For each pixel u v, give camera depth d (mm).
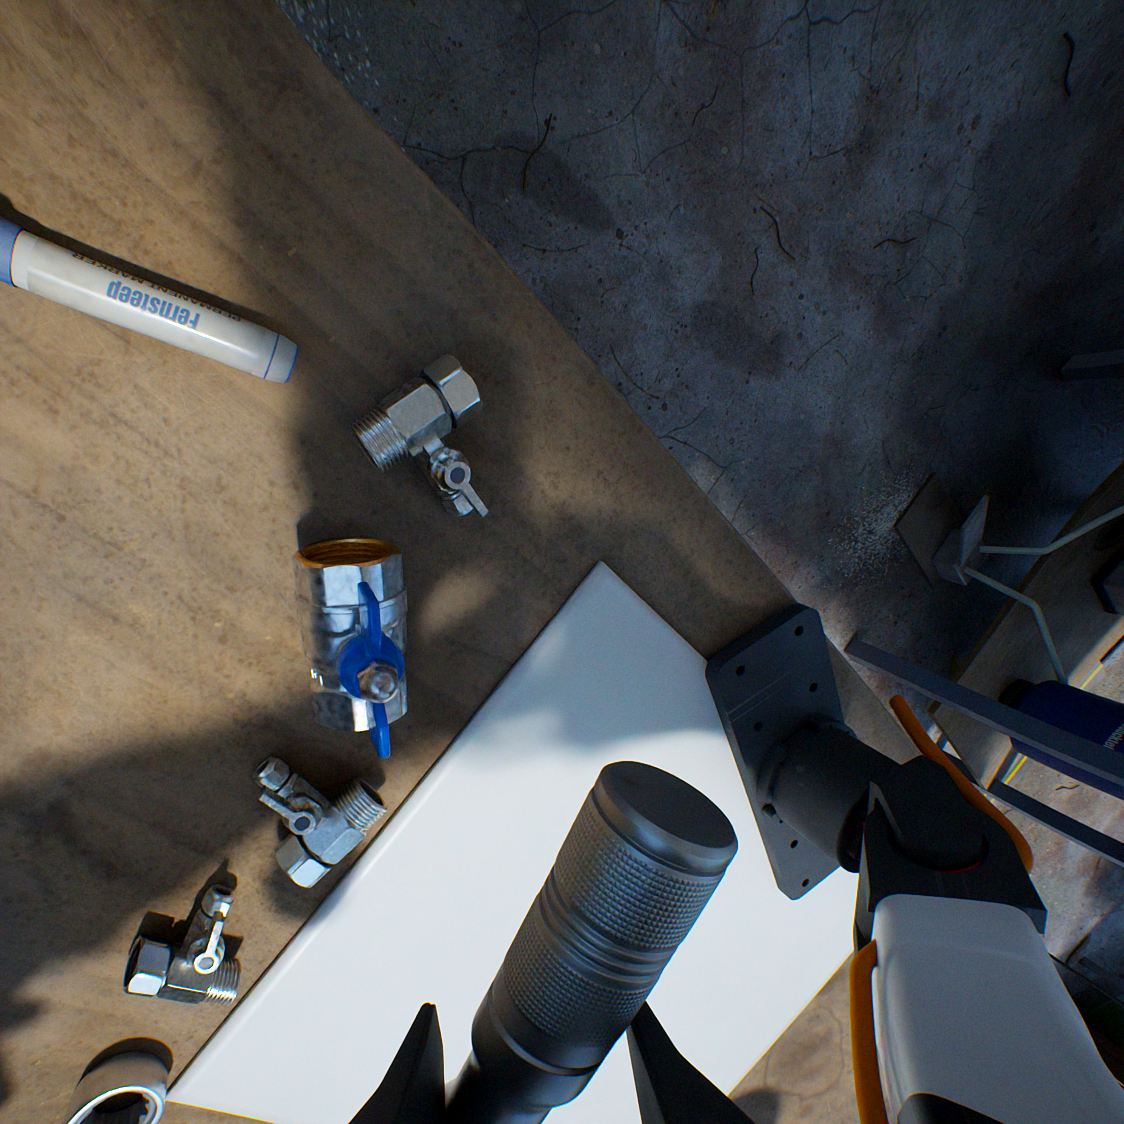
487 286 269
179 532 256
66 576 245
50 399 226
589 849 118
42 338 220
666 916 114
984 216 1359
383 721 238
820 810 356
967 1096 215
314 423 262
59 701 257
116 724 268
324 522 274
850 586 1534
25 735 256
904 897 272
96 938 292
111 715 266
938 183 1293
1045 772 2154
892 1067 235
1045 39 1277
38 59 203
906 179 1263
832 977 525
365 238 248
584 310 1115
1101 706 1417
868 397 1389
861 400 1384
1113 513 1406
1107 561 1581
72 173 210
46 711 257
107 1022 306
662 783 128
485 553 304
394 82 911
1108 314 1577
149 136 214
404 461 278
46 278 203
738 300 1211
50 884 277
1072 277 1500
